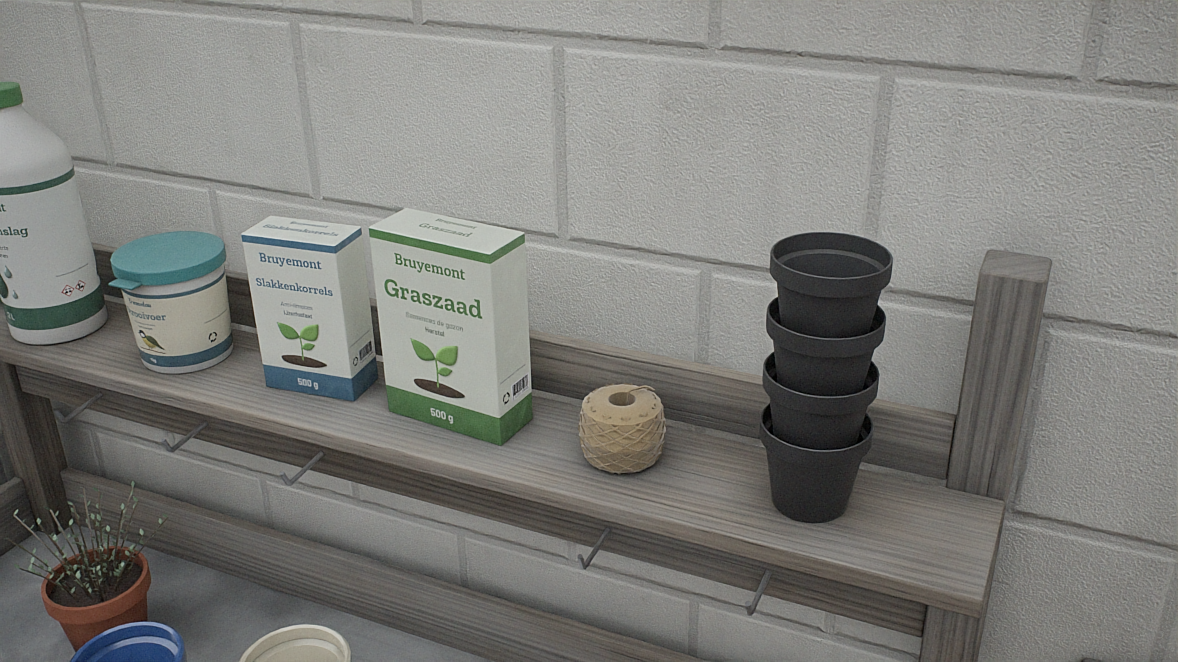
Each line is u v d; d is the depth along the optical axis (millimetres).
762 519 919
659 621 1283
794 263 876
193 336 1136
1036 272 863
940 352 1002
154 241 1161
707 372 1019
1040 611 1070
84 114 1327
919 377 1020
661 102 1013
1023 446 1006
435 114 1120
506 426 1022
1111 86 853
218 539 1480
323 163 1207
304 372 1100
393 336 1034
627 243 1090
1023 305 865
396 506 1387
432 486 1237
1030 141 894
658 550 1139
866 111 939
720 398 1024
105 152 1340
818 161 975
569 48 1029
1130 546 1004
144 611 1372
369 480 1276
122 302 1442
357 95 1150
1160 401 938
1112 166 877
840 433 869
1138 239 891
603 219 1090
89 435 1594
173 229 1346
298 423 1064
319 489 1434
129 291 1113
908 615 1044
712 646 1265
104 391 1413
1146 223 884
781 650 1225
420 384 1042
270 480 1468
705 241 1053
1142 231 888
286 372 1108
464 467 995
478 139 1111
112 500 1545
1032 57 868
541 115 1070
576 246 1116
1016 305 868
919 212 956
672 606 1265
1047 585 1055
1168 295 900
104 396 1417
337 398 1102
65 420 1371
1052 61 863
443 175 1147
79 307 1213
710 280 1069
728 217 1033
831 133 959
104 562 1358
